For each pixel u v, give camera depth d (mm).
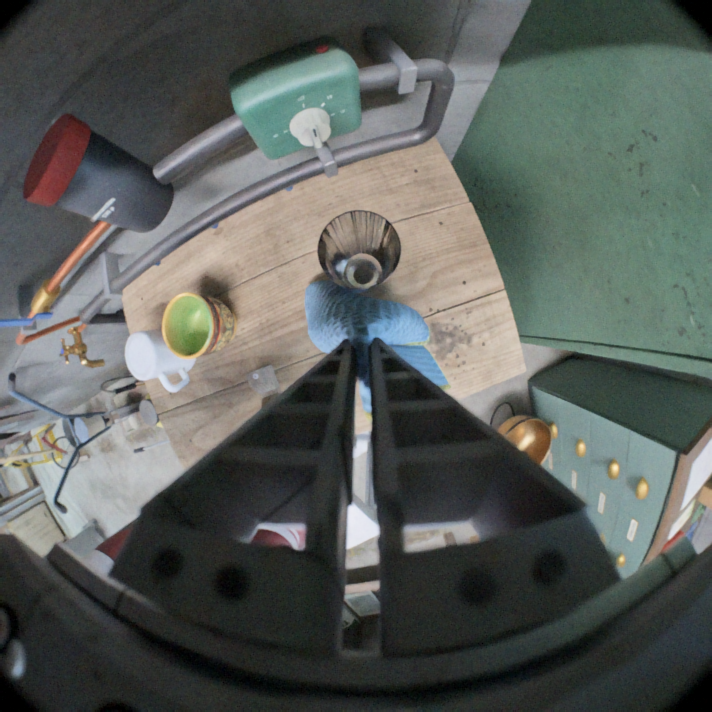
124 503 1594
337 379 69
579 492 804
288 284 364
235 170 293
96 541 1531
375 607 1254
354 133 300
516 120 218
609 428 600
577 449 779
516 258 389
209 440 407
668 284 124
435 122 216
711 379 328
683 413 371
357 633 1228
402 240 346
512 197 322
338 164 265
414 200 337
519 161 263
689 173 56
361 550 1431
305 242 356
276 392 372
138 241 327
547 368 1214
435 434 57
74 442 1311
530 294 389
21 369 386
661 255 122
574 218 222
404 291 355
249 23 90
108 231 257
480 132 302
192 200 311
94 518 1701
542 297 357
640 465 447
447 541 1301
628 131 91
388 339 136
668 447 341
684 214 80
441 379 228
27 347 335
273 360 380
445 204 334
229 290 373
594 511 685
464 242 339
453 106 265
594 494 692
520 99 186
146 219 184
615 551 510
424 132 239
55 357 494
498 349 355
